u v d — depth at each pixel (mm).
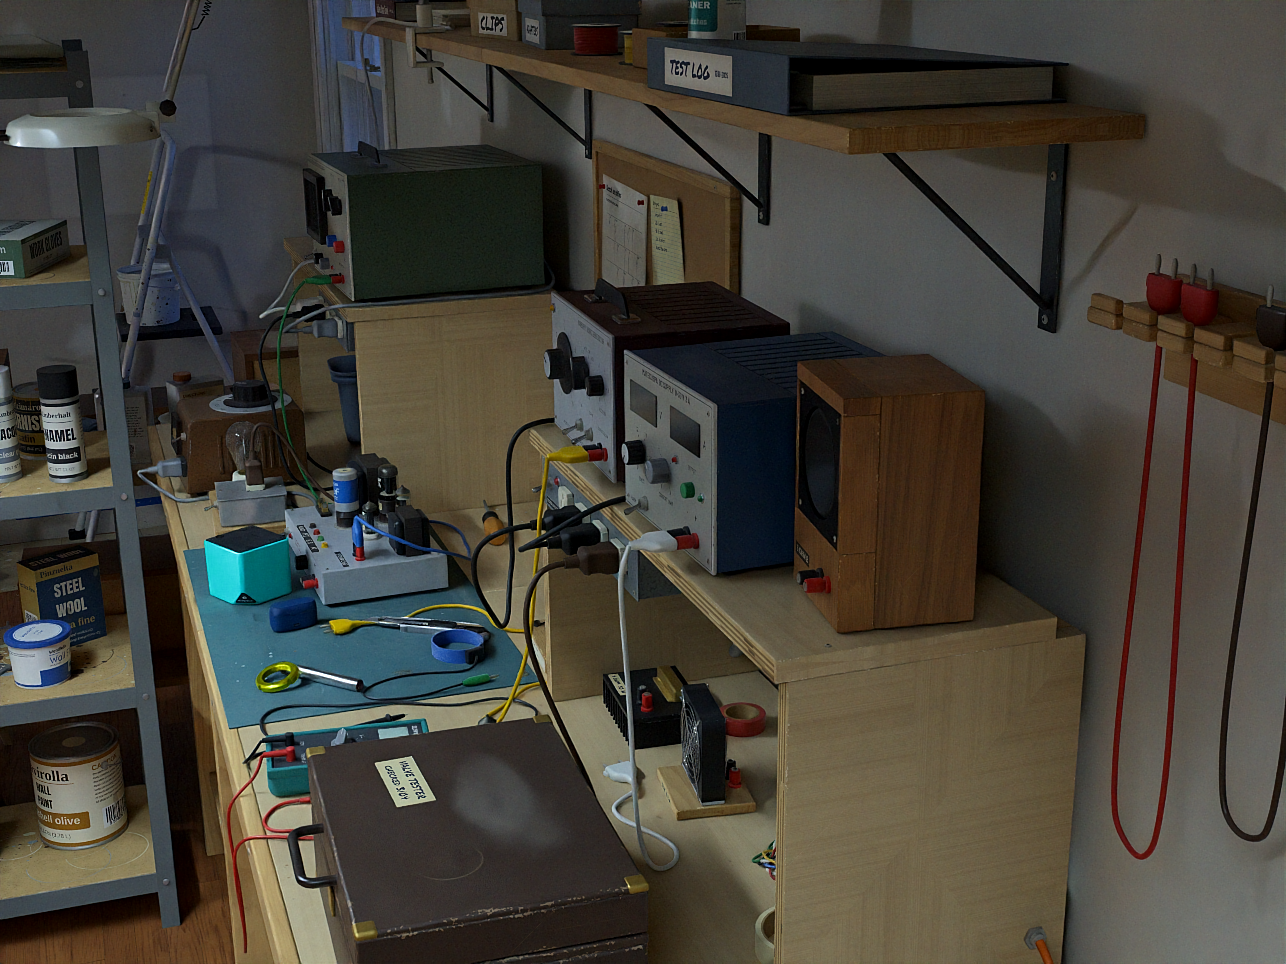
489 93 3110
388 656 2146
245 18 5050
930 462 1307
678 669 2060
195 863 3405
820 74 1290
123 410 2882
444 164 2634
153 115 2408
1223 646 1250
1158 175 1263
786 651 1309
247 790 1814
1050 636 1373
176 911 3179
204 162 5129
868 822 1368
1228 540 1232
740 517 1441
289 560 2341
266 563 2311
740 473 1429
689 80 1436
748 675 2086
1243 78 1161
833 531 1329
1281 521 1174
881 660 1325
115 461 2902
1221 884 1284
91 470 2997
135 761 3835
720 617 1396
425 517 2339
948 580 1340
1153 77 1256
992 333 1516
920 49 1505
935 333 1616
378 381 2600
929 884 1408
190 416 2762
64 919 3213
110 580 3564
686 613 2041
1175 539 1292
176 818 3582
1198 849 1307
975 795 1397
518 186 2623
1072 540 1429
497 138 3115
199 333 4865
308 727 1959
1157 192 1266
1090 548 1404
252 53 5085
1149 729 1352
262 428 2784
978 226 1519
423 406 2635
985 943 1446
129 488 2923
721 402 1412
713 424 1406
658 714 1896
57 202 5022
